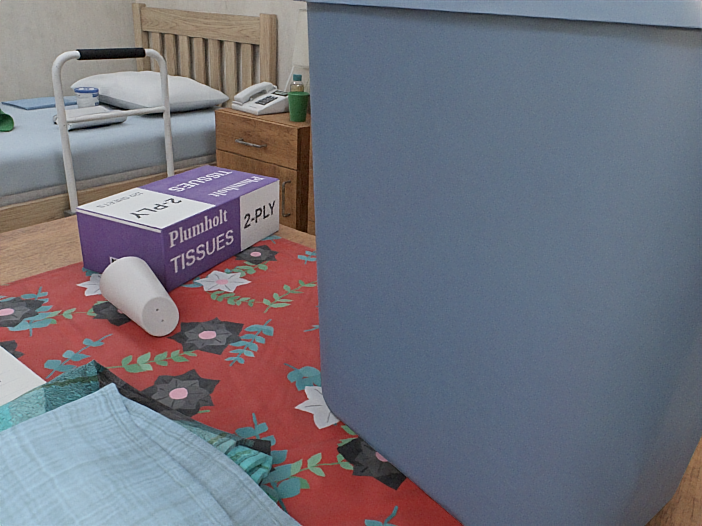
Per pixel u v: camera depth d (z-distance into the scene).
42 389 0.387
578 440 0.269
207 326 0.547
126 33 3.104
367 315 0.360
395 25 0.281
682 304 0.234
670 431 0.288
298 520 0.350
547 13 0.215
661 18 0.186
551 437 0.274
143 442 0.353
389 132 0.303
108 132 2.177
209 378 0.474
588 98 0.217
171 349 0.509
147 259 0.594
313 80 0.344
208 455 0.353
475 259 0.280
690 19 0.182
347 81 0.318
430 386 0.330
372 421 0.386
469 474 0.324
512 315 0.271
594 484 0.278
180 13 2.851
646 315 0.235
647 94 0.202
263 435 0.416
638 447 0.271
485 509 0.321
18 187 1.919
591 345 0.247
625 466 0.275
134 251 0.599
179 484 0.325
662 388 0.256
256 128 2.220
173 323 0.529
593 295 0.238
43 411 0.374
